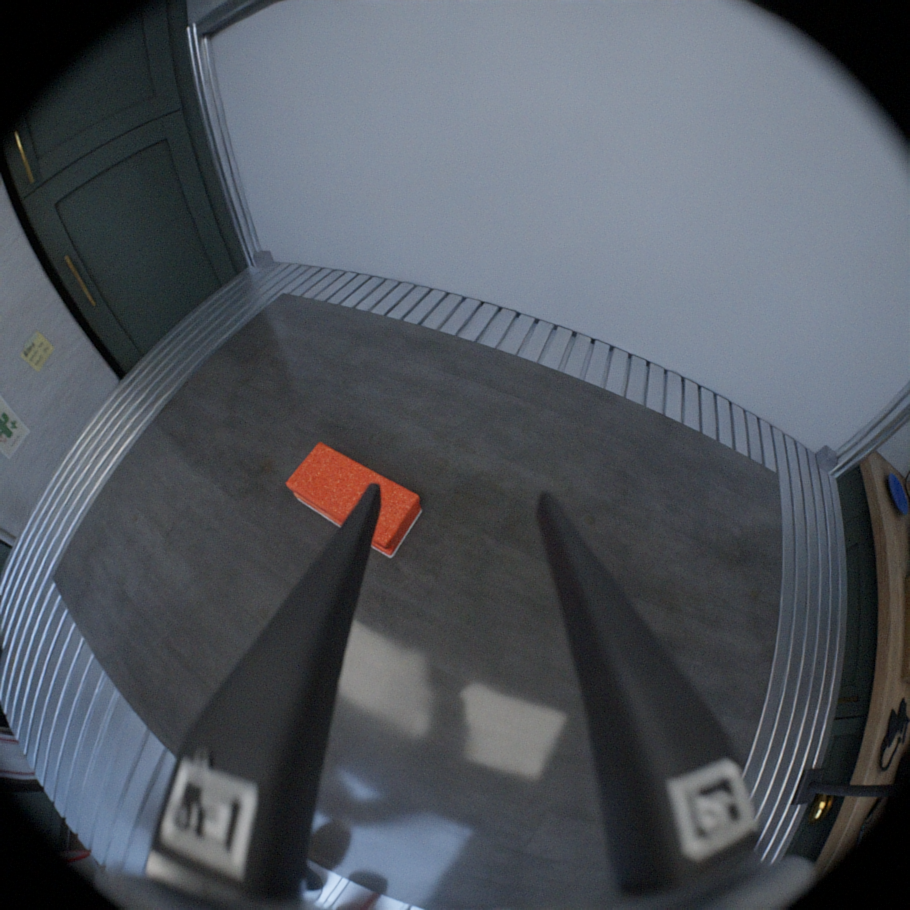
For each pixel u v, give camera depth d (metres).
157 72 0.259
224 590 0.353
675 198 0.331
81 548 0.354
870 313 0.239
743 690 0.284
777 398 0.465
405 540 0.397
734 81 0.144
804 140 0.145
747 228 0.301
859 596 0.392
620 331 0.557
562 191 0.404
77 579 0.326
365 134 0.420
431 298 0.647
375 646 0.334
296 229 0.654
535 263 0.529
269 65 0.300
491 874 0.192
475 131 0.370
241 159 0.510
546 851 0.207
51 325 0.409
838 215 0.186
